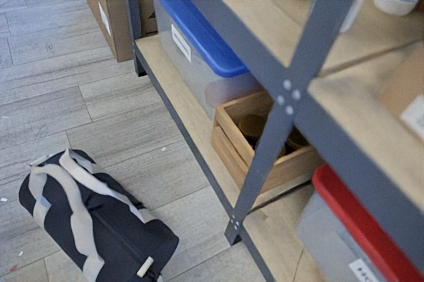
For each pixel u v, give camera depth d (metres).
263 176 0.470
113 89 1.035
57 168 0.486
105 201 0.614
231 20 0.404
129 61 1.129
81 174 0.479
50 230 0.613
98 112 0.968
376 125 0.301
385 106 0.316
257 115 0.697
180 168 0.878
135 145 0.909
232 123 0.623
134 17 0.917
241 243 0.768
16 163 0.830
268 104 0.734
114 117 0.963
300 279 0.588
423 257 0.259
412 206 0.252
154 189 0.830
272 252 0.613
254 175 0.498
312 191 0.709
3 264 0.679
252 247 0.629
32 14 1.234
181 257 0.731
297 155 0.596
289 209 0.675
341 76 0.341
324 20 0.265
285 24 0.392
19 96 0.972
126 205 0.627
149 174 0.856
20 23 1.191
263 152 0.444
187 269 0.716
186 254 0.737
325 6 0.259
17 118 0.920
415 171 0.272
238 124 0.737
